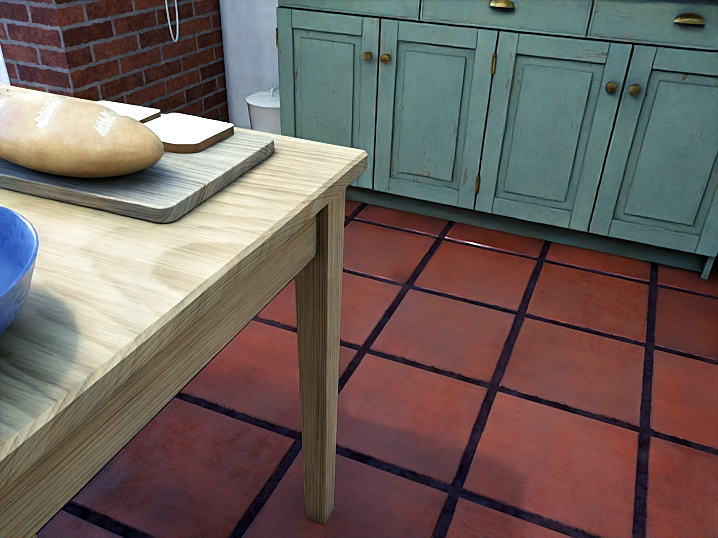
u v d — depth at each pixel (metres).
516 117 2.105
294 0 2.218
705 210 2.017
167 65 2.731
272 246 0.715
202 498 1.319
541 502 1.336
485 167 2.224
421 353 1.748
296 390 1.606
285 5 2.236
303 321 1.028
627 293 2.042
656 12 1.816
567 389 1.640
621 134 2.000
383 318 1.890
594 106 2.001
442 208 2.438
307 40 2.268
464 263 2.174
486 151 2.196
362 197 2.555
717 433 1.524
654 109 1.933
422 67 2.150
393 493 1.344
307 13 2.218
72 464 0.556
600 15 1.874
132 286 0.601
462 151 2.239
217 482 1.355
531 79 2.031
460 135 2.215
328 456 1.187
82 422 0.556
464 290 2.028
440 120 2.212
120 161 0.712
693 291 2.068
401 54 2.164
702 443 1.496
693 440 1.502
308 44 2.273
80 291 0.591
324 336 1.025
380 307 1.932
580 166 2.104
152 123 0.898
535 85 2.035
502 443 1.474
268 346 1.754
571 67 1.975
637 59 1.886
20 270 0.544
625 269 2.171
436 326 1.857
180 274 0.622
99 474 1.365
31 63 2.317
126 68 2.516
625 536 1.273
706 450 1.481
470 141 2.202
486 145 2.186
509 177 2.210
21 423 0.448
